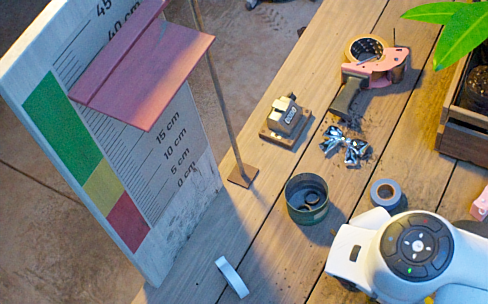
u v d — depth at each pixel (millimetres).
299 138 1339
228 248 1231
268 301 1161
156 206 1070
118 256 2135
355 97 1374
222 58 2530
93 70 744
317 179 1222
